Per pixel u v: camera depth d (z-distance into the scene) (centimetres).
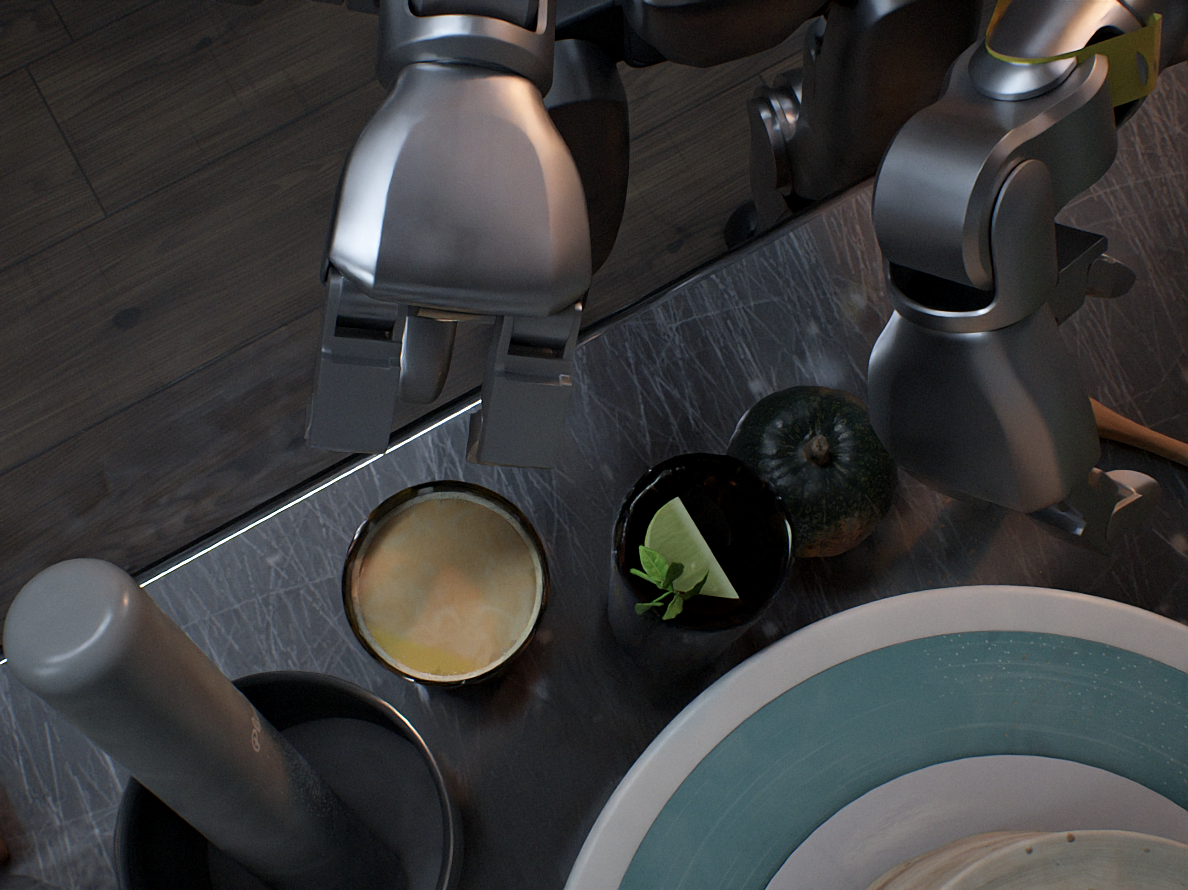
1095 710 62.9
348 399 60.6
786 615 79.7
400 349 60.5
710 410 81.7
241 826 61.9
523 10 62.2
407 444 81.0
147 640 52.7
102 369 176.6
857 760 62.4
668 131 183.4
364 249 58.5
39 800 77.2
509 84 61.4
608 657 79.1
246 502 174.0
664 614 61.3
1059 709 62.9
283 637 79.0
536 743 78.2
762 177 148.4
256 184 181.1
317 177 181.4
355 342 60.1
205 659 57.2
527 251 59.6
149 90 183.1
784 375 82.1
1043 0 65.3
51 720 78.0
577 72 108.9
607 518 80.5
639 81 184.5
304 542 79.9
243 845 63.3
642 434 81.4
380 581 68.9
